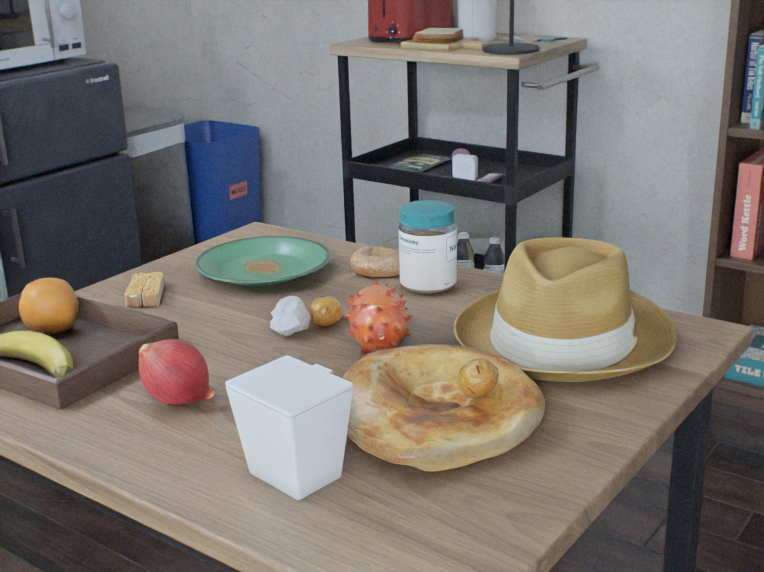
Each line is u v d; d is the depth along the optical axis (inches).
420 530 34.67
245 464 39.10
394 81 130.48
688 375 44.88
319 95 138.77
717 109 106.55
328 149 140.79
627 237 117.38
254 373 37.63
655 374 45.08
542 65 117.16
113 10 137.21
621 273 46.01
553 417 41.74
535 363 45.54
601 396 43.32
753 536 83.06
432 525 34.92
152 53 144.06
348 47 112.49
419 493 36.81
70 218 111.25
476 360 41.16
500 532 34.41
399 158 124.98
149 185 129.93
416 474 38.01
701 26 104.90
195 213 141.89
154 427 42.10
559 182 120.53
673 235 113.88
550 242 50.12
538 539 33.97
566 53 108.33
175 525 36.03
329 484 37.57
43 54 110.01
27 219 106.80
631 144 113.56
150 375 42.35
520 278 46.50
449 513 35.56
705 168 109.28
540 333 45.14
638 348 47.49
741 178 96.76
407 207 54.59
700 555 80.96
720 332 49.04
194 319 52.79
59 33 111.13
